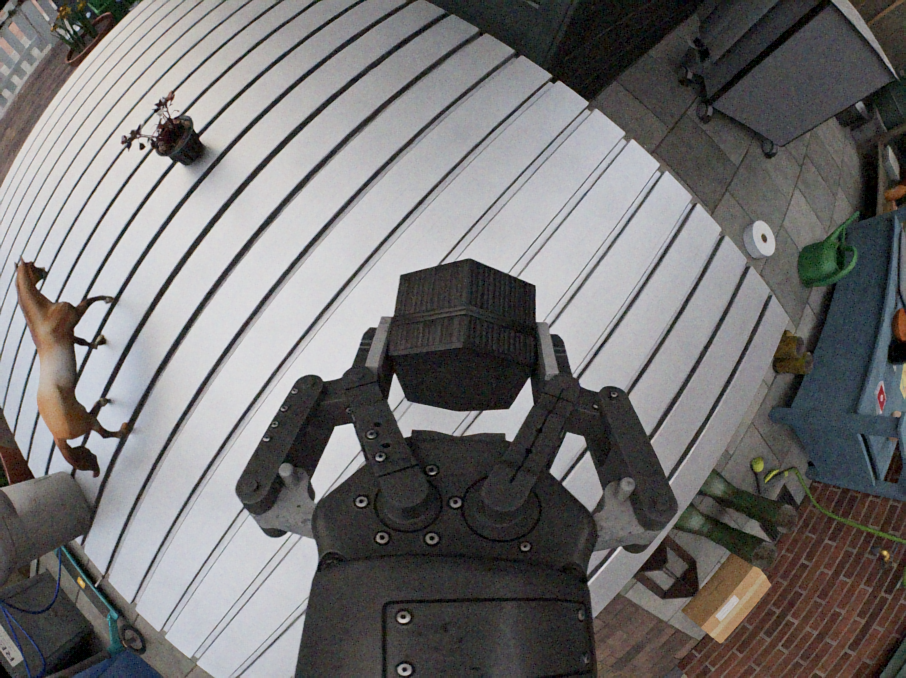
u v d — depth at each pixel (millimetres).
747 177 1242
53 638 503
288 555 352
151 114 360
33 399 315
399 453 118
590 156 409
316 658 60
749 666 802
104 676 562
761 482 1139
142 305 349
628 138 1184
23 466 789
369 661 55
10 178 312
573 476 387
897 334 764
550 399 144
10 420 301
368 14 394
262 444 122
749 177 1243
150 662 869
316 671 57
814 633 664
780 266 1235
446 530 104
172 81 362
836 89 698
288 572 350
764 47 761
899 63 730
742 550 860
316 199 376
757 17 655
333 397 149
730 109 1114
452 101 398
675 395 416
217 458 361
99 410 344
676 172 1201
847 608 605
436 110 394
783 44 674
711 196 1211
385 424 127
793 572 985
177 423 348
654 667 1093
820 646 589
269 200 371
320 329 370
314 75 383
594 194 407
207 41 370
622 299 403
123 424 333
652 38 1045
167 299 353
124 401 340
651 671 1093
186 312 355
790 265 1244
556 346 177
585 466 389
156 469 351
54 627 567
